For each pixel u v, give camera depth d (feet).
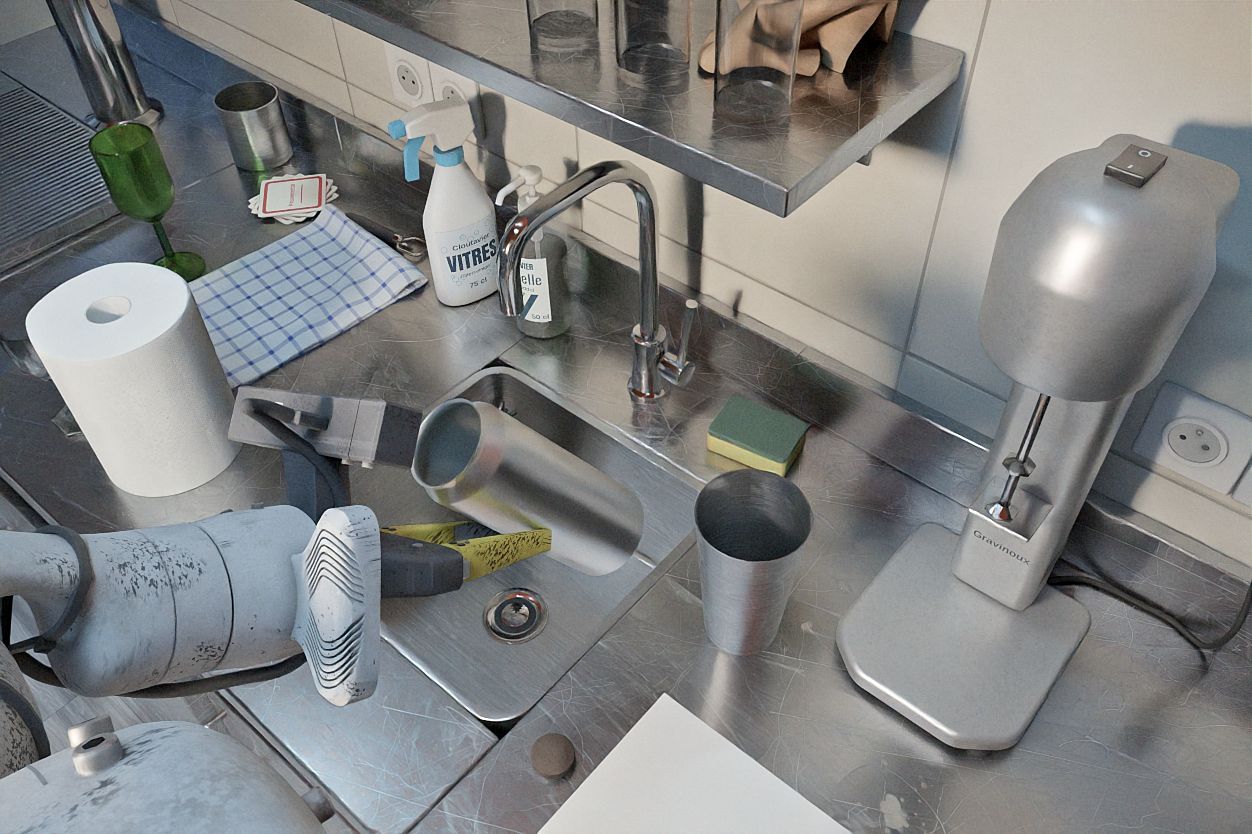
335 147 5.086
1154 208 1.901
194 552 1.511
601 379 4.064
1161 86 2.454
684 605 3.330
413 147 3.873
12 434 3.925
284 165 5.178
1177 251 1.900
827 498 3.624
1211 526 3.054
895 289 3.334
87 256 4.687
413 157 3.899
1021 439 2.742
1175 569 3.138
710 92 2.599
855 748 2.983
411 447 1.644
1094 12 2.459
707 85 2.623
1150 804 2.856
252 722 3.166
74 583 1.353
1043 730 3.010
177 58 5.687
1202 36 2.338
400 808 2.889
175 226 4.835
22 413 4.001
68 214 4.765
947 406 3.472
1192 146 2.484
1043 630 3.127
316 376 4.111
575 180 3.040
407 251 4.611
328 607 1.541
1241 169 2.442
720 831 2.821
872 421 3.648
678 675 3.156
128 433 3.458
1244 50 2.299
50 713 6.383
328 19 4.623
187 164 5.201
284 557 1.593
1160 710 3.047
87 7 5.002
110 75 5.235
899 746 2.984
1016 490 2.833
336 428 1.652
